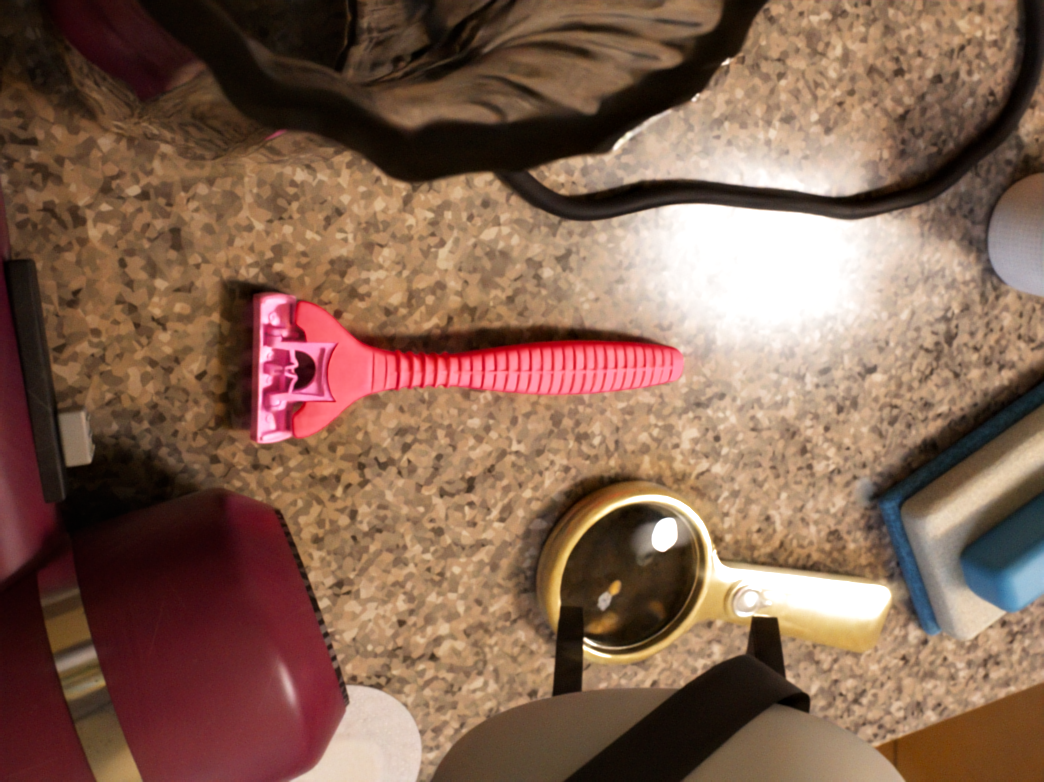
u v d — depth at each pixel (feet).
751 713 0.475
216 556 0.777
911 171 1.184
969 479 1.240
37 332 0.776
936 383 1.270
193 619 0.750
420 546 1.055
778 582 1.194
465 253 1.004
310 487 0.997
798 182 1.129
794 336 1.173
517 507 1.088
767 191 1.101
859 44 1.120
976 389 1.297
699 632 1.217
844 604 1.239
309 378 0.973
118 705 0.722
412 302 0.995
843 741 0.483
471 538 1.075
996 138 1.194
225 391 0.947
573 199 1.018
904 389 1.252
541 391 1.018
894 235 1.195
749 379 1.163
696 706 0.474
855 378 1.220
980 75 1.190
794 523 1.234
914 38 1.145
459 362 0.980
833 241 1.164
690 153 1.072
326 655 0.801
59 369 0.889
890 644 1.340
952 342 1.265
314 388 0.945
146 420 0.926
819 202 1.122
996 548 1.219
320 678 0.794
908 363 1.246
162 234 0.896
